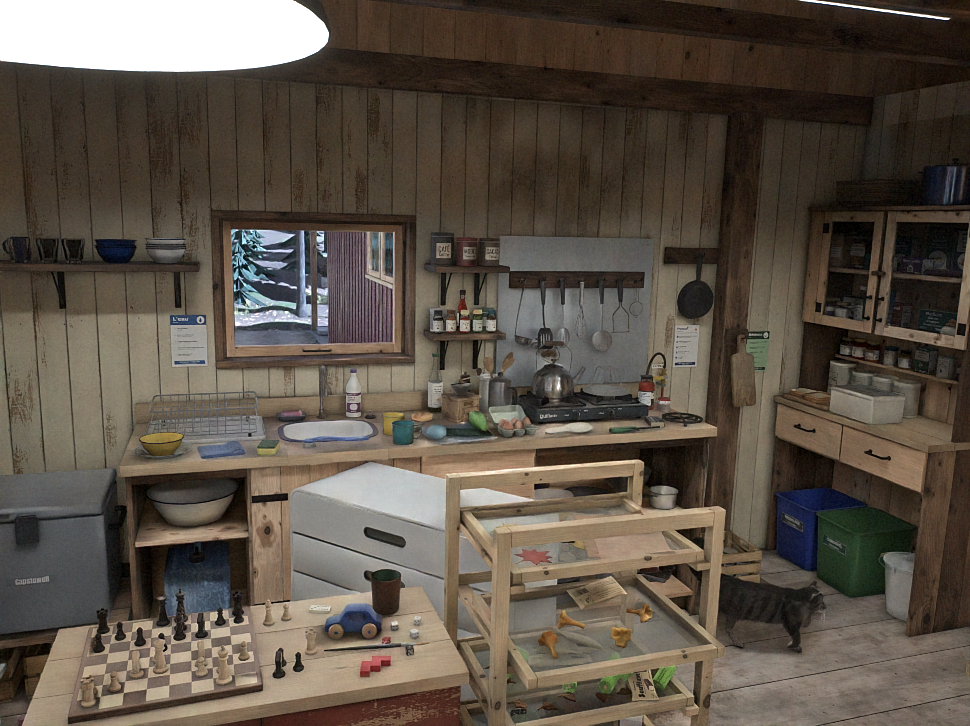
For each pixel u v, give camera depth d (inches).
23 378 125.09
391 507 98.23
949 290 147.63
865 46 121.61
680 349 161.14
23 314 123.55
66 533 110.22
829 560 158.24
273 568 118.79
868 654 133.50
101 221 124.69
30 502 110.27
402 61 133.54
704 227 158.21
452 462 124.80
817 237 163.38
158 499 122.86
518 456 128.18
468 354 147.39
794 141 161.23
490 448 125.38
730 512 167.35
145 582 125.42
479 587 90.38
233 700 60.19
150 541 113.51
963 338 131.85
